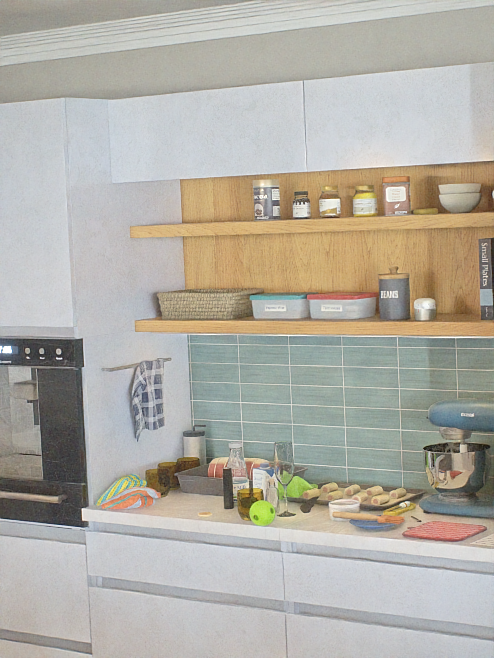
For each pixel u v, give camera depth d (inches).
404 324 168.35
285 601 167.64
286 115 170.78
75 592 184.12
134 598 178.90
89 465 183.31
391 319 172.21
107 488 185.89
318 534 162.80
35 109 180.50
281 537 165.57
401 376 181.95
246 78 191.17
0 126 183.93
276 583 167.10
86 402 182.64
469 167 174.42
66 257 179.91
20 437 195.44
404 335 169.59
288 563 165.94
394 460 183.58
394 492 177.82
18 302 184.95
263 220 181.86
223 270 195.38
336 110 167.05
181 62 196.64
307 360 189.31
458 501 168.71
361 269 183.79
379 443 184.55
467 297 176.12
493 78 156.16
